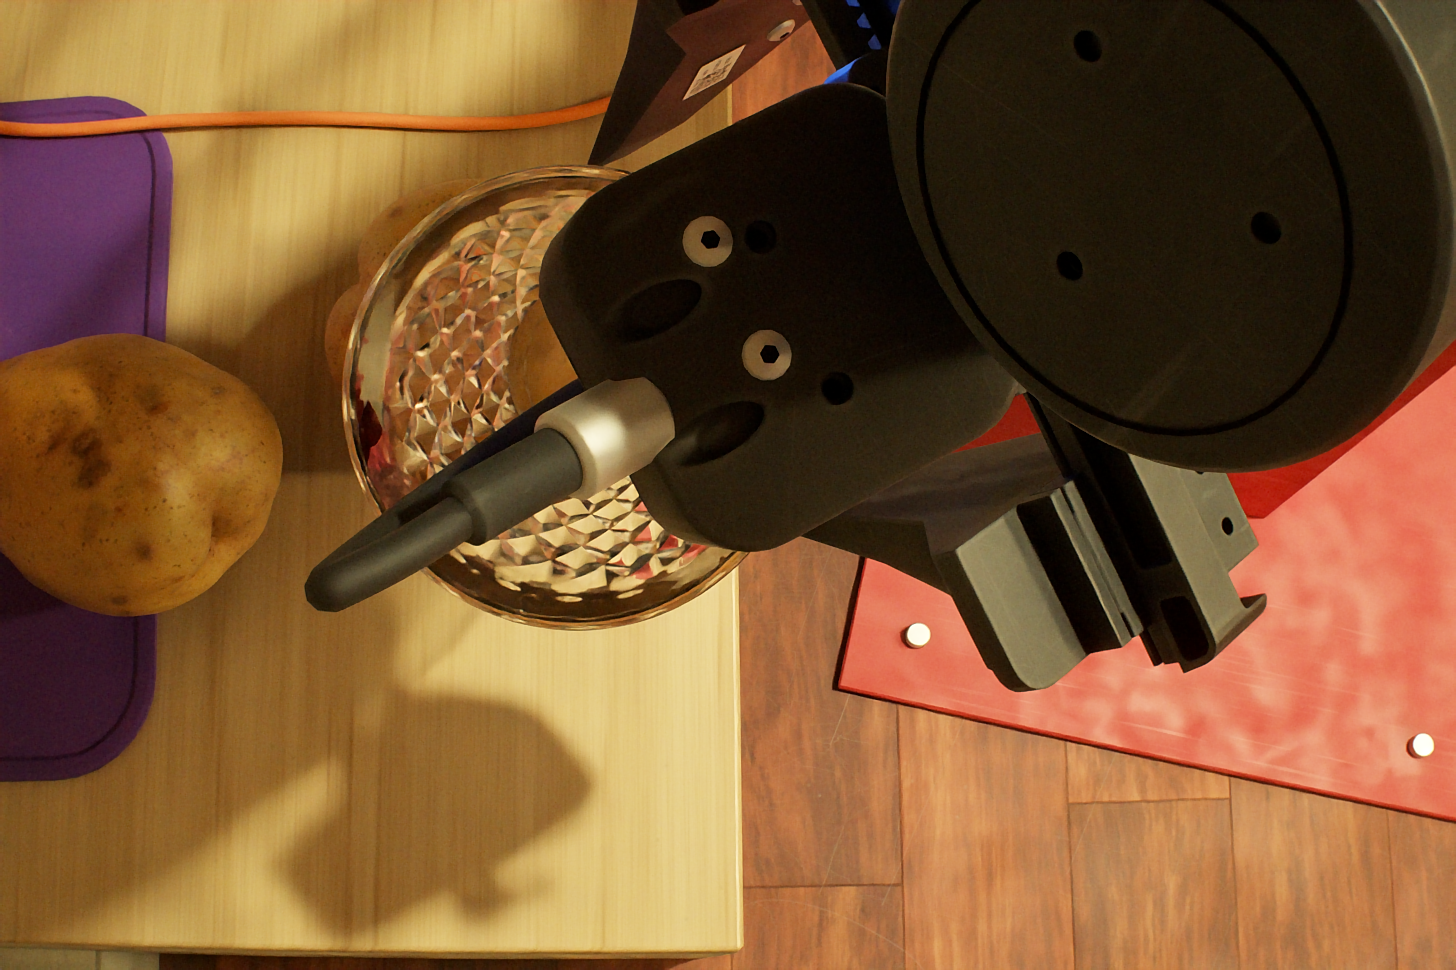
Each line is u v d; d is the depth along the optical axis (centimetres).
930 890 130.3
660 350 20.8
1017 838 131.5
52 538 42.4
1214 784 133.1
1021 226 17.7
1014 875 130.8
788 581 136.1
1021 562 29.8
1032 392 18.6
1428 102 14.0
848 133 21.3
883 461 21.3
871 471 21.3
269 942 46.1
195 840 46.8
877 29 28.9
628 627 48.7
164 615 48.3
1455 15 14.6
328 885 46.6
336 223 51.6
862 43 28.2
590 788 47.5
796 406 21.1
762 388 21.0
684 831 47.3
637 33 31.7
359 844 46.9
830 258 21.2
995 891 130.5
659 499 21.8
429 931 46.4
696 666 48.5
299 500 49.3
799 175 21.1
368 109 52.6
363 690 48.0
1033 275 17.9
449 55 53.1
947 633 134.2
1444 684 134.4
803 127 21.1
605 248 20.6
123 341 44.3
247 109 52.5
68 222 51.1
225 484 43.9
